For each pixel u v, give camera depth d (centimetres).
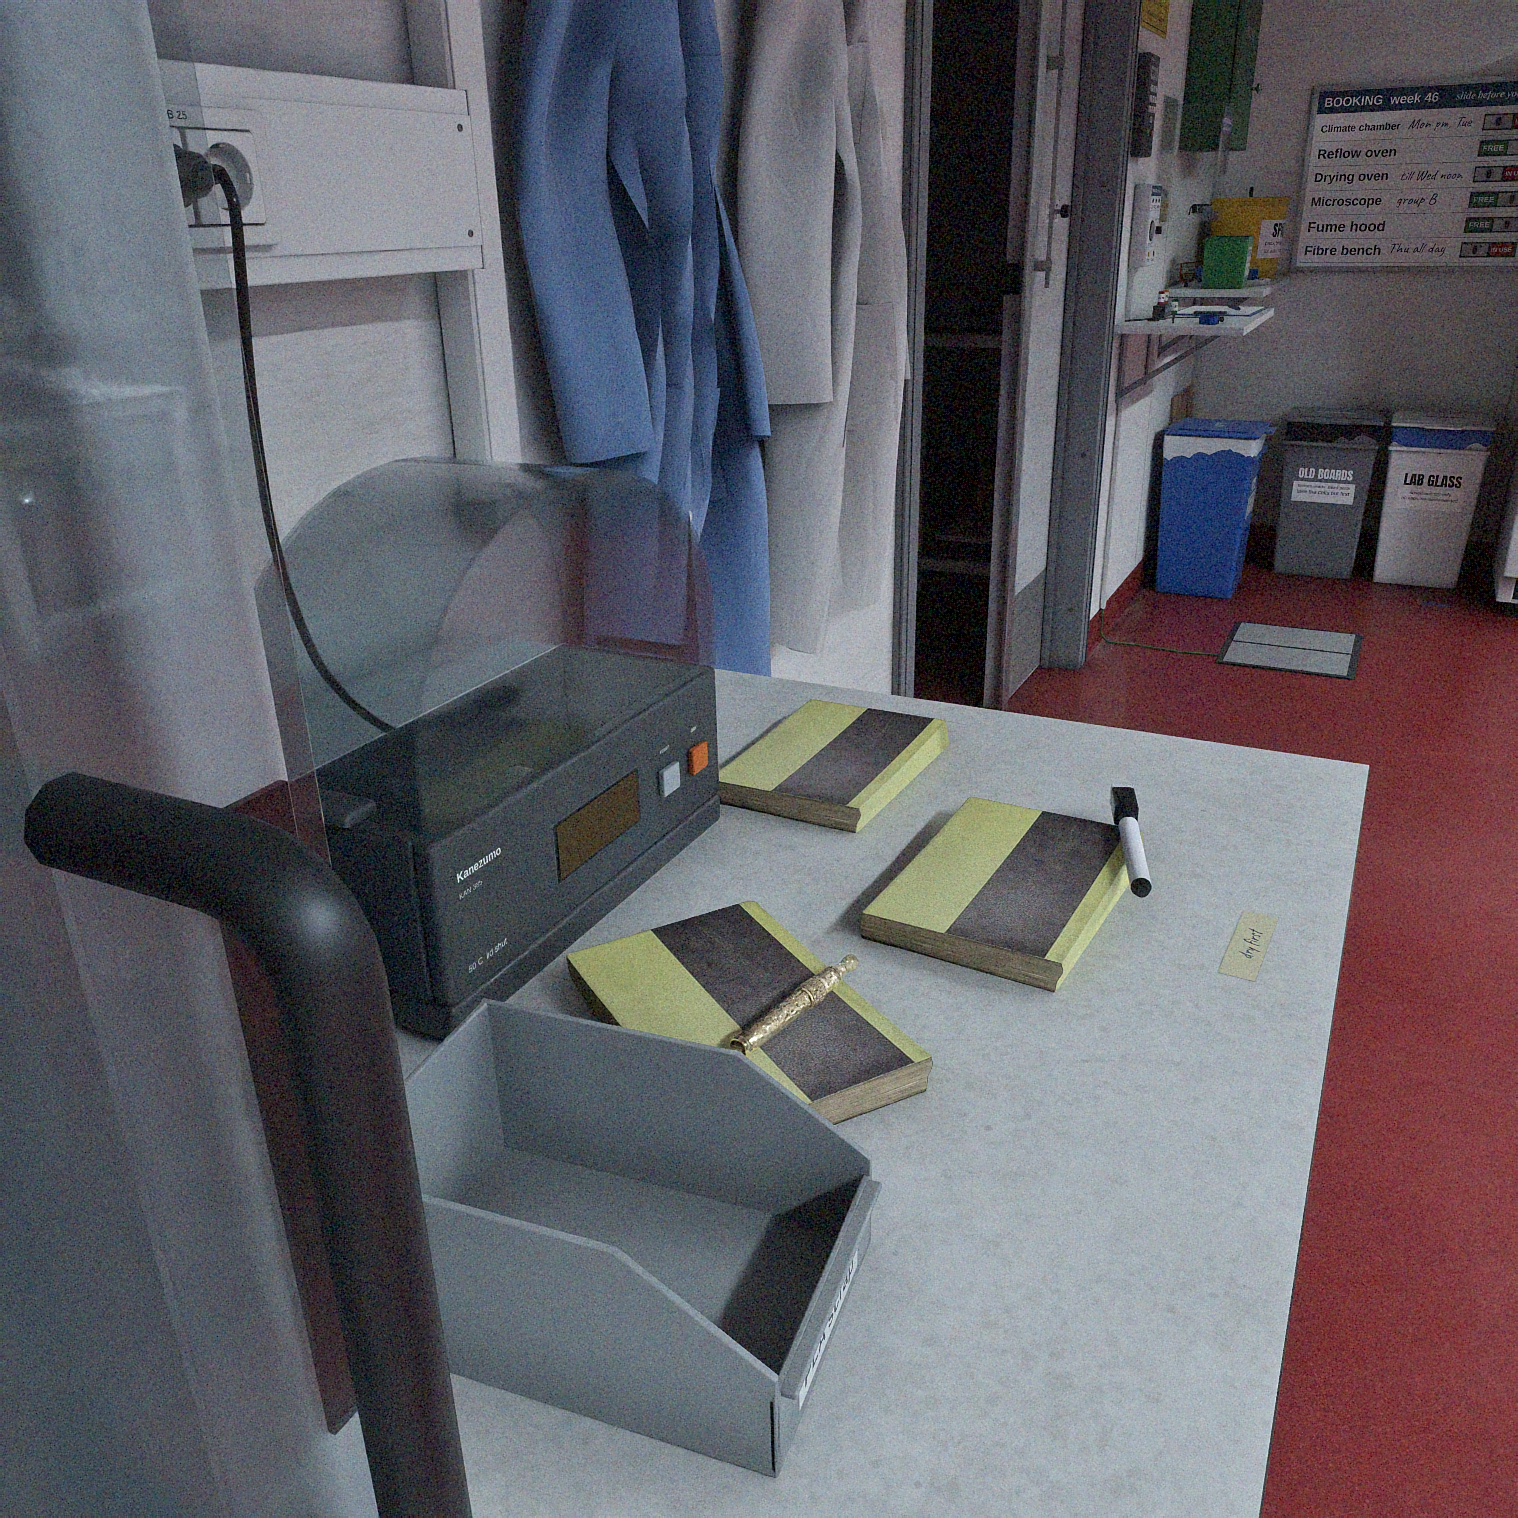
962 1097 56.2
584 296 119.5
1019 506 324.5
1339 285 451.6
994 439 564.6
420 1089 46.7
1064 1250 47.9
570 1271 39.2
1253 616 418.7
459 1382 43.0
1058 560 364.8
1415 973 225.0
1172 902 71.4
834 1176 47.5
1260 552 494.0
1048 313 325.5
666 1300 38.1
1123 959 66.1
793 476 162.7
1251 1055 58.5
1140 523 434.2
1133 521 422.0
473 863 58.4
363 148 91.0
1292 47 432.6
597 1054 49.4
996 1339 44.2
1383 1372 148.9
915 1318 45.1
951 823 77.1
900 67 192.3
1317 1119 54.5
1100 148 321.8
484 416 112.9
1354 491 443.9
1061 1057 58.6
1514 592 408.5
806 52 148.3
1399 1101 193.4
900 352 174.4
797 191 149.0
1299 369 466.8
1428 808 285.3
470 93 104.5
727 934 65.8
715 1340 38.0
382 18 100.4
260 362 95.1
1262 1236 48.3
